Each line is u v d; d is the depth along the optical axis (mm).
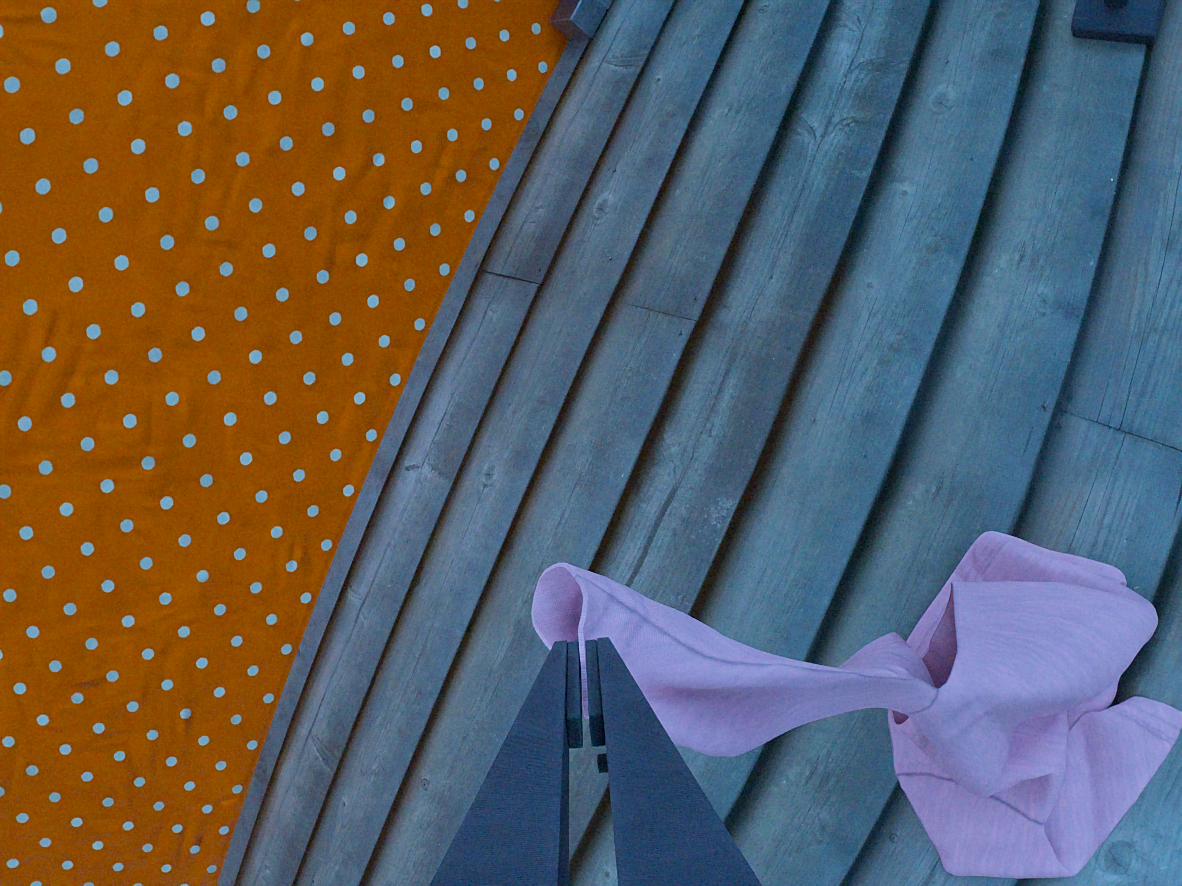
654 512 595
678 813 76
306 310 726
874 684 217
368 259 754
